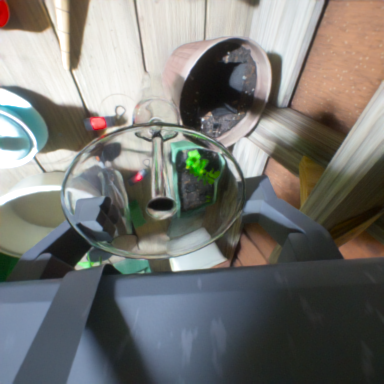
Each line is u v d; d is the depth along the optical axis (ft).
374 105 0.322
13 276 0.228
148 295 0.166
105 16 0.943
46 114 1.104
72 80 1.053
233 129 1.232
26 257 0.244
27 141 0.958
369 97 0.907
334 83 1.026
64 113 1.138
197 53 0.817
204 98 1.245
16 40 0.874
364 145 0.351
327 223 0.508
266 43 1.174
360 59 0.897
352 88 0.959
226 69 1.135
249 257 2.549
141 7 0.976
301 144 0.984
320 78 1.084
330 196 0.442
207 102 1.260
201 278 0.172
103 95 1.161
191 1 1.043
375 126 0.328
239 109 1.148
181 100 0.959
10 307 0.177
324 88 1.079
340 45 0.953
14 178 1.259
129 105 1.261
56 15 0.853
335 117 1.070
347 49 0.931
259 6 1.144
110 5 0.926
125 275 0.188
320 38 1.025
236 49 0.908
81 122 1.208
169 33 1.096
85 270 0.193
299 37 0.982
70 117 1.165
